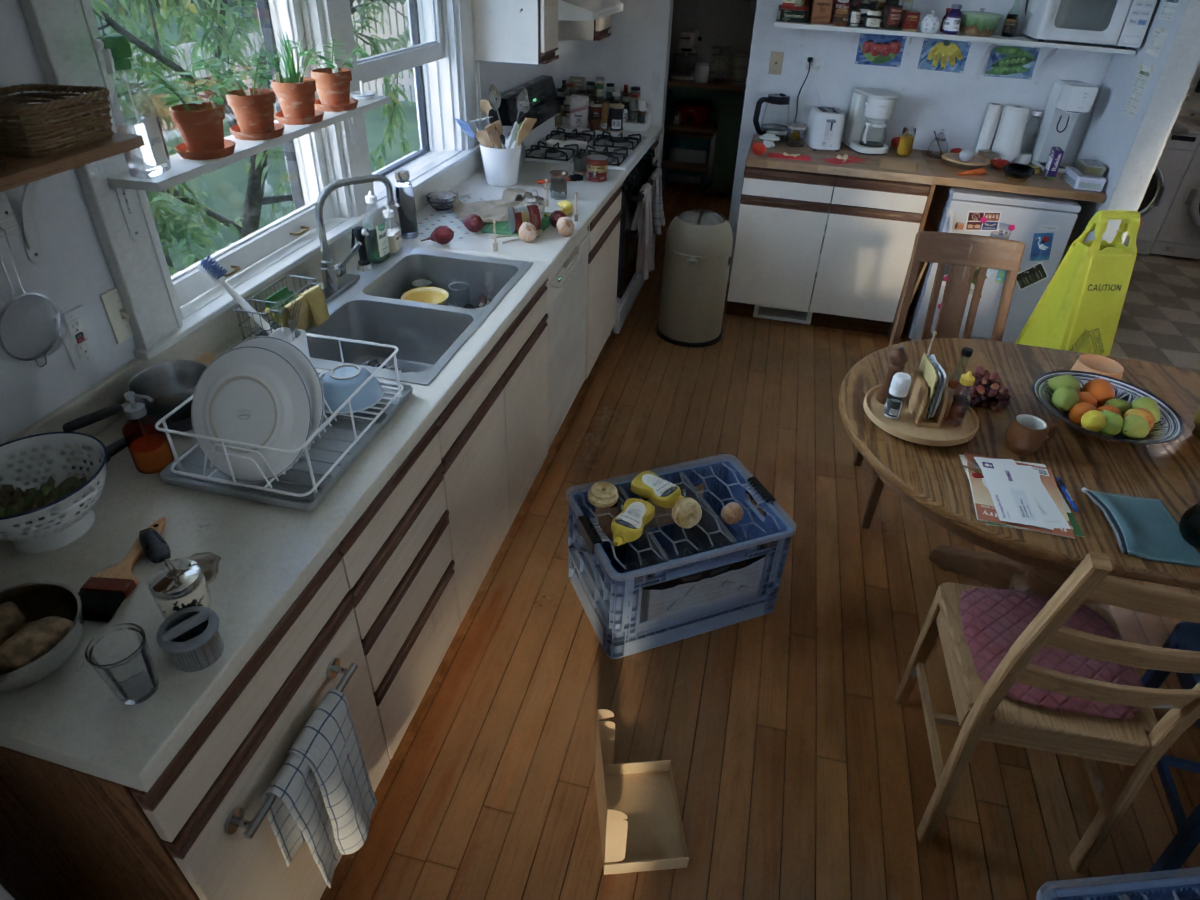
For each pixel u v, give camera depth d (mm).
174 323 1725
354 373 1627
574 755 1970
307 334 1694
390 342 2223
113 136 1273
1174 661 1324
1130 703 1441
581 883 1699
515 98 3275
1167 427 1926
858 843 1792
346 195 2385
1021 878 1727
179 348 1752
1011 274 2591
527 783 1900
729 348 3964
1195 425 1991
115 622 1141
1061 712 1585
